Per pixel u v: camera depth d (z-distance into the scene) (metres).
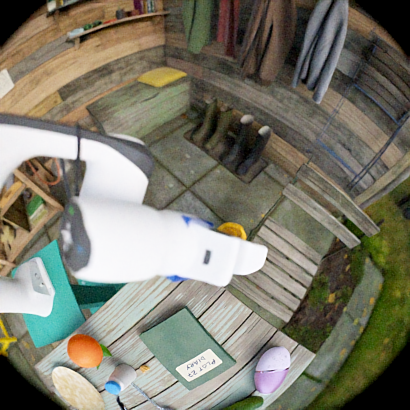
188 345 0.328
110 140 0.180
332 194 0.486
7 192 0.686
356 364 0.575
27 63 0.516
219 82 1.277
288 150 1.267
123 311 0.373
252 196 1.347
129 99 1.235
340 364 0.651
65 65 0.799
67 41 0.647
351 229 1.188
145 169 0.226
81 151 0.150
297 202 0.609
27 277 0.325
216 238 0.206
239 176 1.426
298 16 0.468
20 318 0.702
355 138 0.753
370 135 0.653
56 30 0.497
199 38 0.871
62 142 0.128
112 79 1.240
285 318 0.567
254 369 0.303
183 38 1.112
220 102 1.447
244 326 0.368
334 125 0.826
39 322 0.324
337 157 0.817
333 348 0.752
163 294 0.404
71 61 0.813
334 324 0.859
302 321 0.906
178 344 0.328
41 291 0.346
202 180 1.397
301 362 0.298
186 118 1.758
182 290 0.412
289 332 0.875
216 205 1.302
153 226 0.165
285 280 0.645
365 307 0.877
